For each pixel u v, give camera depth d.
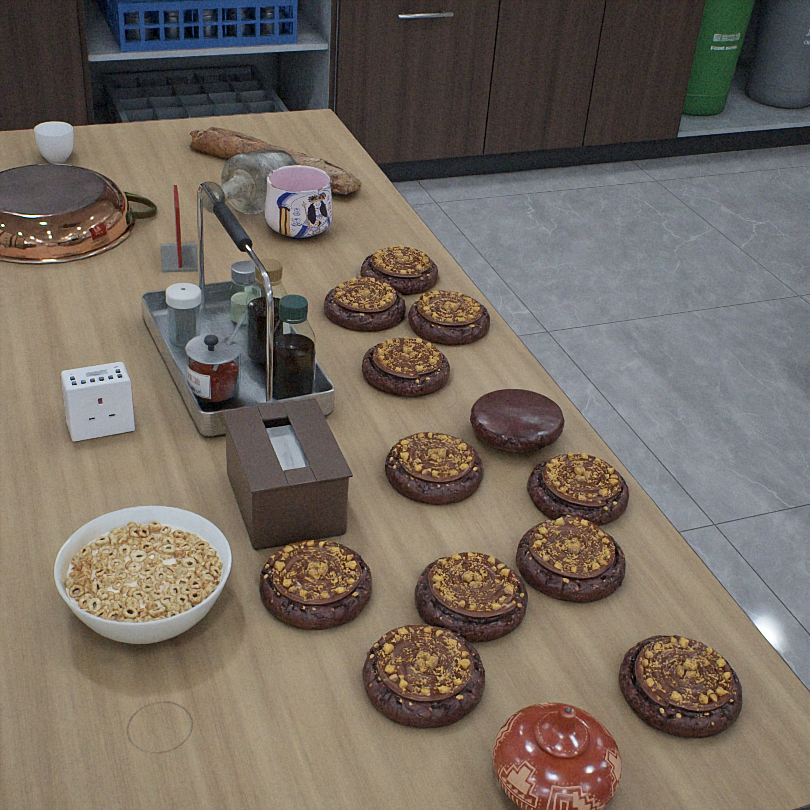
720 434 2.713
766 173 4.027
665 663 1.054
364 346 1.515
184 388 1.360
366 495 1.265
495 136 3.699
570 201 3.726
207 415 1.307
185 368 1.436
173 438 1.325
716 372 2.936
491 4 3.441
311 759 0.975
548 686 1.058
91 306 1.551
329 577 1.115
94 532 1.110
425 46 3.442
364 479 1.287
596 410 2.760
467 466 1.270
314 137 2.081
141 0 3.233
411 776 0.967
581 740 0.918
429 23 3.406
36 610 1.093
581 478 1.264
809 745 1.023
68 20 3.046
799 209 3.796
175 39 3.227
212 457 1.301
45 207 1.656
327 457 1.183
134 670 1.041
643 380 2.882
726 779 0.986
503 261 3.355
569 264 3.367
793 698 1.066
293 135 2.083
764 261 3.468
